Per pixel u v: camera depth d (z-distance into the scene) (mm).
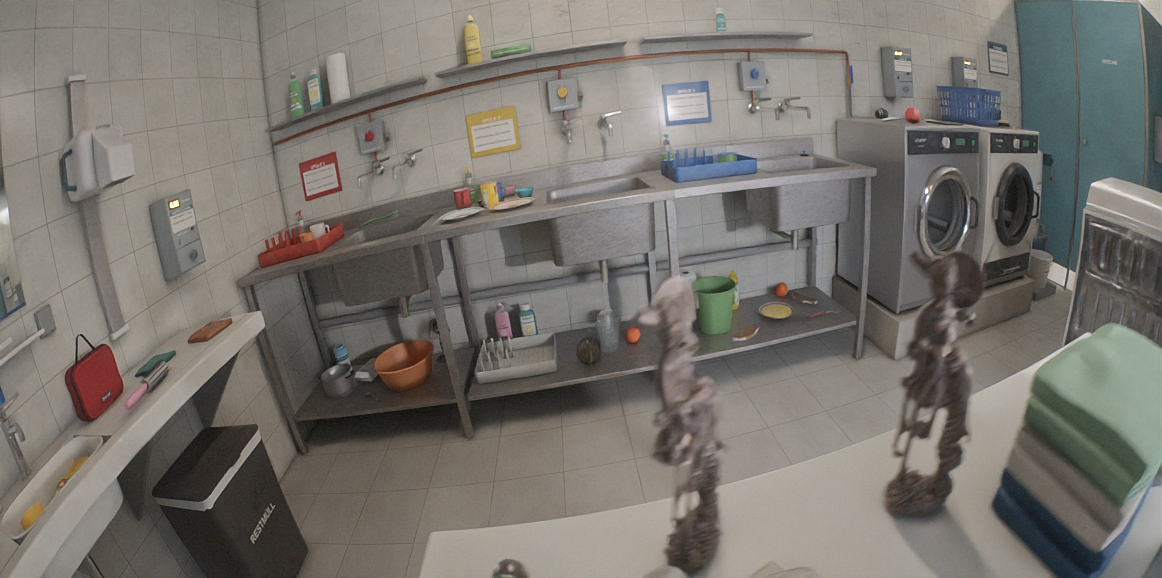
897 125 1830
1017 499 296
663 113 2313
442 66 2133
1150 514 187
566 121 2210
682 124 2333
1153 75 1086
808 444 1723
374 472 1925
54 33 535
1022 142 1837
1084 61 1640
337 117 2139
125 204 1034
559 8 2103
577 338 2470
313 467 1969
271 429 1887
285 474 1916
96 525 520
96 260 866
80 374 672
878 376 2015
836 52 2238
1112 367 237
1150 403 179
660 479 1717
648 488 1684
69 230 747
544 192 2240
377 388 2238
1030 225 2015
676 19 2165
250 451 1244
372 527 1606
